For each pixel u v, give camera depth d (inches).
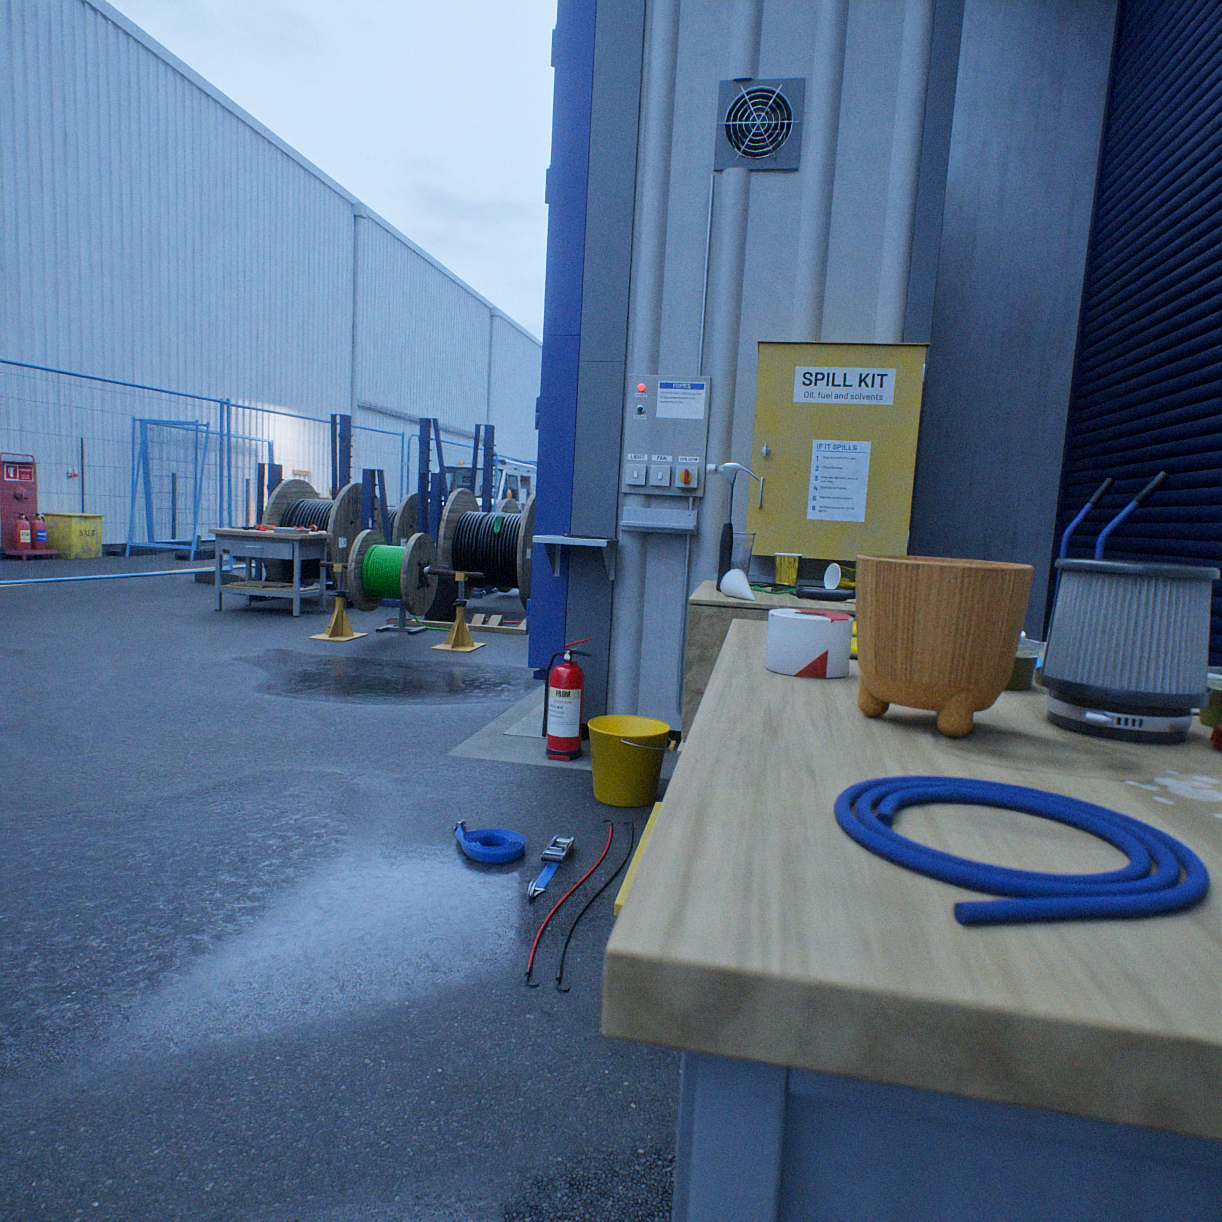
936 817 21.93
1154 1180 16.12
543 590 154.39
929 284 138.74
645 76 144.50
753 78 141.03
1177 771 27.73
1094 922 16.53
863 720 32.29
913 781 23.58
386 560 246.19
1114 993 14.02
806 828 20.59
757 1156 15.99
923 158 137.19
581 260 147.74
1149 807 23.82
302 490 342.74
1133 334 184.40
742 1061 15.87
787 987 13.98
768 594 89.04
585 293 148.26
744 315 145.33
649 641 153.38
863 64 138.63
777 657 41.10
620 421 149.29
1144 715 31.11
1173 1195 16.09
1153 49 187.19
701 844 19.21
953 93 135.62
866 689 32.57
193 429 566.05
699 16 142.19
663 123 143.57
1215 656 141.24
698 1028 14.30
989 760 27.69
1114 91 208.03
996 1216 16.69
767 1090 15.84
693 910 16.00
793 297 143.71
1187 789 25.78
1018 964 14.74
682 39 142.97
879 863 18.73
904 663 30.04
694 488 147.83
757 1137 15.96
